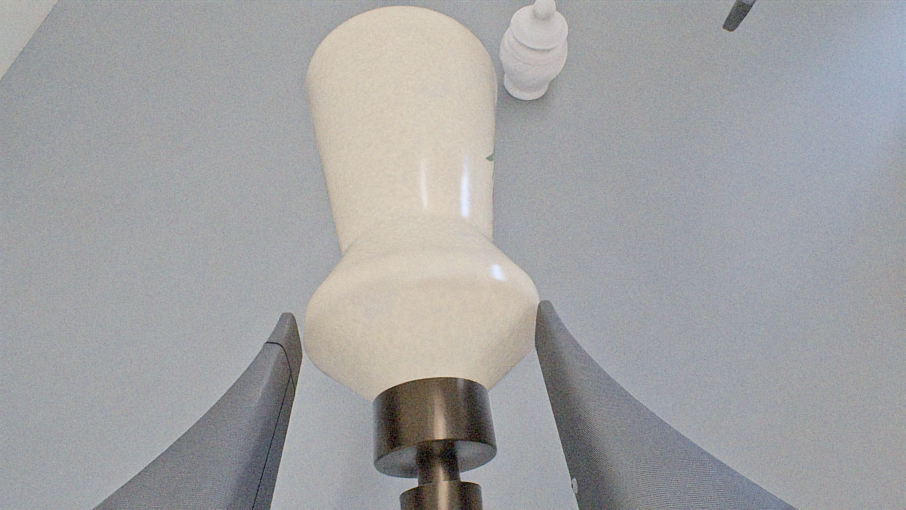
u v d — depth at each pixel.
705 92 0.480
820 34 0.513
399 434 0.132
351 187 0.169
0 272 0.389
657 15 0.512
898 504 0.359
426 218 0.155
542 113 0.463
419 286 0.133
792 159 0.458
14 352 0.369
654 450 0.102
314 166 0.434
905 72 0.500
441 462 0.136
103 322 0.379
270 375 0.123
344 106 0.181
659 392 0.379
